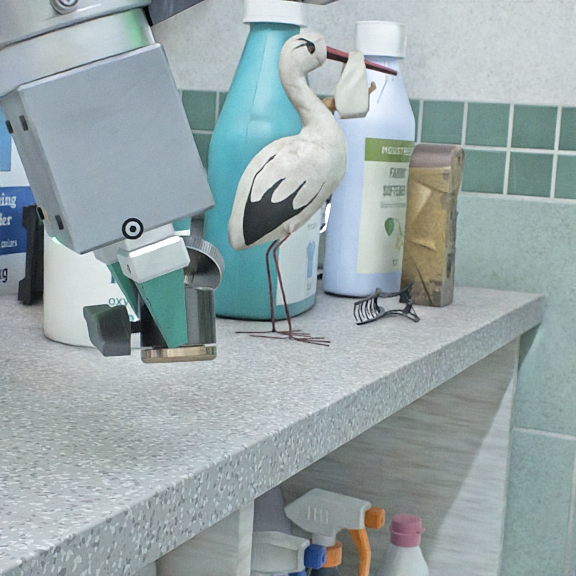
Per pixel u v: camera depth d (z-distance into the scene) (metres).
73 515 0.419
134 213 0.422
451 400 1.230
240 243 0.811
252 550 0.912
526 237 1.203
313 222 0.952
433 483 1.247
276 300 0.898
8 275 0.967
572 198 1.180
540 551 1.228
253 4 0.919
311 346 0.802
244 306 0.893
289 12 0.914
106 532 0.421
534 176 1.194
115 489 0.453
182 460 0.499
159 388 0.639
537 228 1.198
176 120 0.423
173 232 0.429
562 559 1.219
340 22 1.263
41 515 0.417
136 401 0.605
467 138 1.218
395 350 0.806
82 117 0.412
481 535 1.231
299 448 0.592
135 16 0.438
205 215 0.912
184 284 0.472
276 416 0.590
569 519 1.212
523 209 1.202
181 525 0.476
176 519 0.472
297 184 0.799
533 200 1.197
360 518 1.001
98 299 0.741
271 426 0.569
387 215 1.082
